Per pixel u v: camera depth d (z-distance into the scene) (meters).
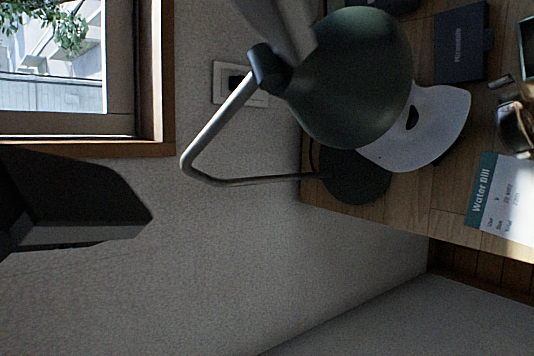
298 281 0.783
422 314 0.909
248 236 0.673
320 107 0.278
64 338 0.485
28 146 0.422
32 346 0.460
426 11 0.502
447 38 0.466
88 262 0.494
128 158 0.510
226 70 0.584
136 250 0.536
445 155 0.489
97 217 0.076
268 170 0.684
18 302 0.444
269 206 0.698
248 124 0.638
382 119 0.281
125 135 0.590
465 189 0.478
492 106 0.445
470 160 0.471
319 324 0.851
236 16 0.593
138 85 0.585
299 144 0.729
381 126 0.287
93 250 0.496
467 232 0.480
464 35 0.448
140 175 0.525
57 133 0.525
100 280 0.508
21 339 0.451
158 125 0.537
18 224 0.063
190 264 0.600
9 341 0.443
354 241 0.902
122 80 0.575
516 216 0.431
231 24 0.589
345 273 0.894
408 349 0.759
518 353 0.752
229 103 0.290
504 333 0.823
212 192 0.608
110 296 0.520
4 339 0.440
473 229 0.473
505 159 0.436
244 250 0.672
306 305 0.812
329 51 0.263
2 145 0.070
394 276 1.058
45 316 0.466
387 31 0.269
